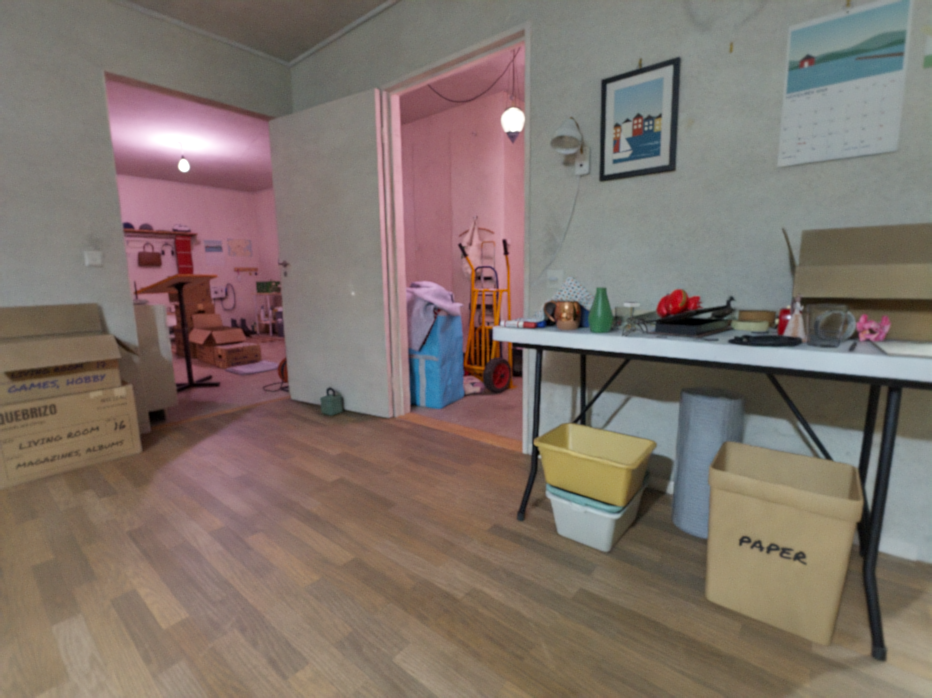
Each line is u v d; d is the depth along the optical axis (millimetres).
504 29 2046
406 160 4494
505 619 1172
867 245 1307
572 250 1982
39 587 1306
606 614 1183
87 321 2378
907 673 978
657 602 1222
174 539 1556
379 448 2385
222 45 2813
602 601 1231
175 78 2630
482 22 2115
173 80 2623
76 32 2263
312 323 3118
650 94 1672
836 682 963
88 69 2316
